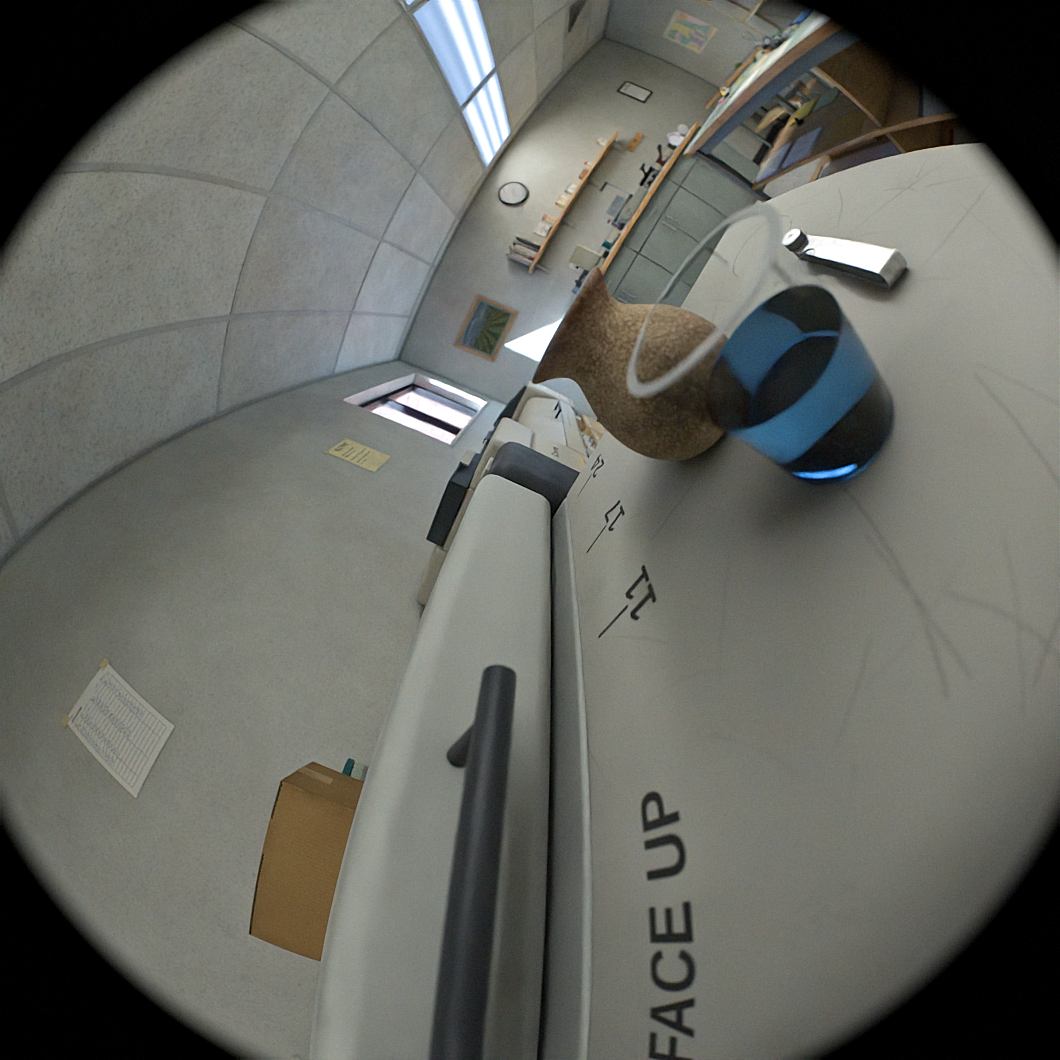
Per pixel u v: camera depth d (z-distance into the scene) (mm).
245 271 880
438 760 112
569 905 82
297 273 1221
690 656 108
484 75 836
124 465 716
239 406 1379
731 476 124
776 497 97
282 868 198
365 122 700
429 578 971
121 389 567
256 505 1019
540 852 96
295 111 365
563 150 2033
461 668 151
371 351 2691
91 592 413
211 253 635
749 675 81
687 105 1400
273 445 1314
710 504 131
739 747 71
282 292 1212
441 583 197
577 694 167
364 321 2255
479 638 171
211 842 283
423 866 76
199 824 295
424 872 74
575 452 963
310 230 1070
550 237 2576
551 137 1932
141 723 348
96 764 192
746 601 94
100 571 466
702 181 1720
